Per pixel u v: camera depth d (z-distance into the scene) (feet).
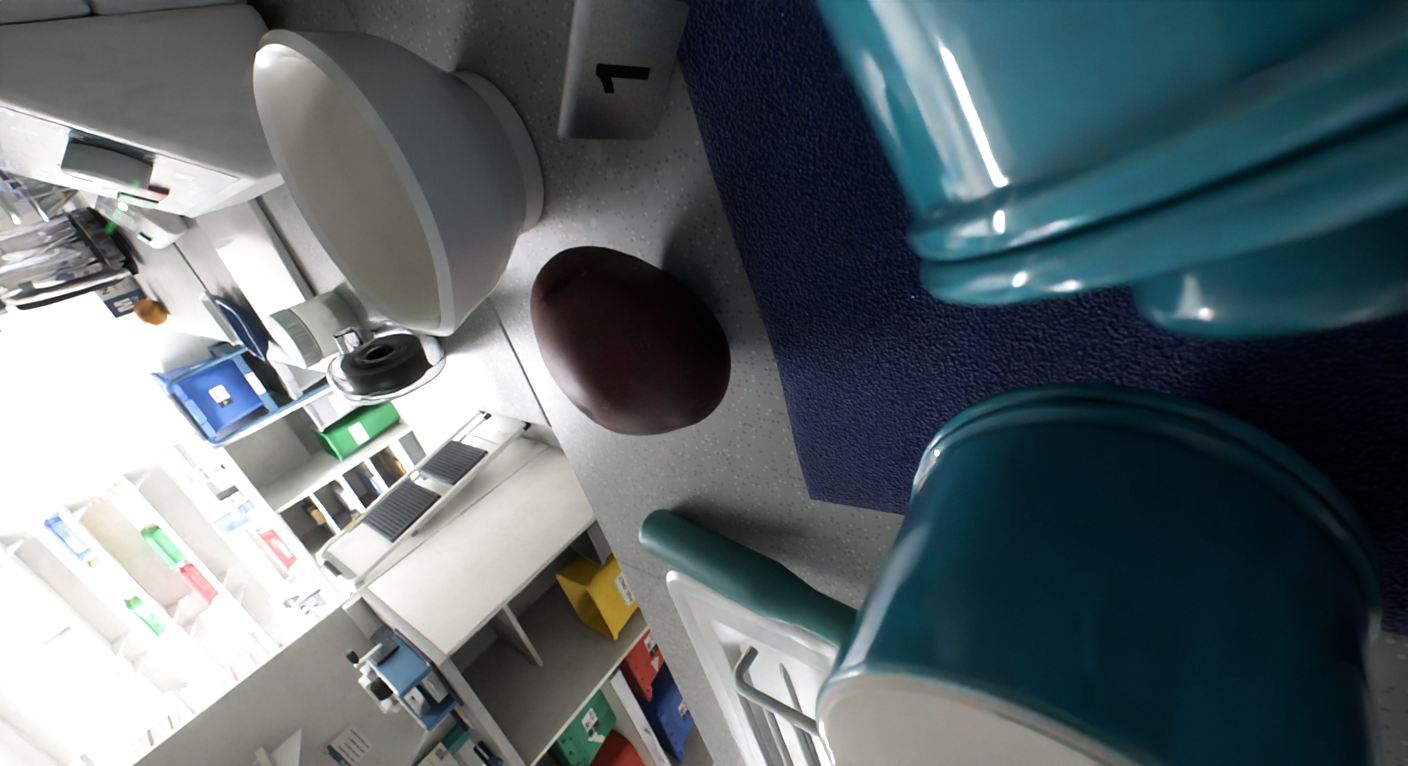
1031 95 0.201
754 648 1.269
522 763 6.392
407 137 0.668
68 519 9.913
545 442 8.989
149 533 10.821
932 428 0.694
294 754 6.322
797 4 0.542
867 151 0.573
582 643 7.870
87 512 10.582
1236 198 0.167
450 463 8.554
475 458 8.396
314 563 11.672
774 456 0.905
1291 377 0.460
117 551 10.909
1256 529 0.367
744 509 1.031
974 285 0.254
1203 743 0.272
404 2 0.888
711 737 1.778
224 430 11.140
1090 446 0.428
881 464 0.771
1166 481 0.390
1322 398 0.455
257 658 6.488
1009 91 0.206
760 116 0.621
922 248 0.292
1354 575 0.391
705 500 1.096
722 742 1.740
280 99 0.814
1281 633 0.320
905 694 0.344
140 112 0.967
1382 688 0.540
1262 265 0.246
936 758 0.360
